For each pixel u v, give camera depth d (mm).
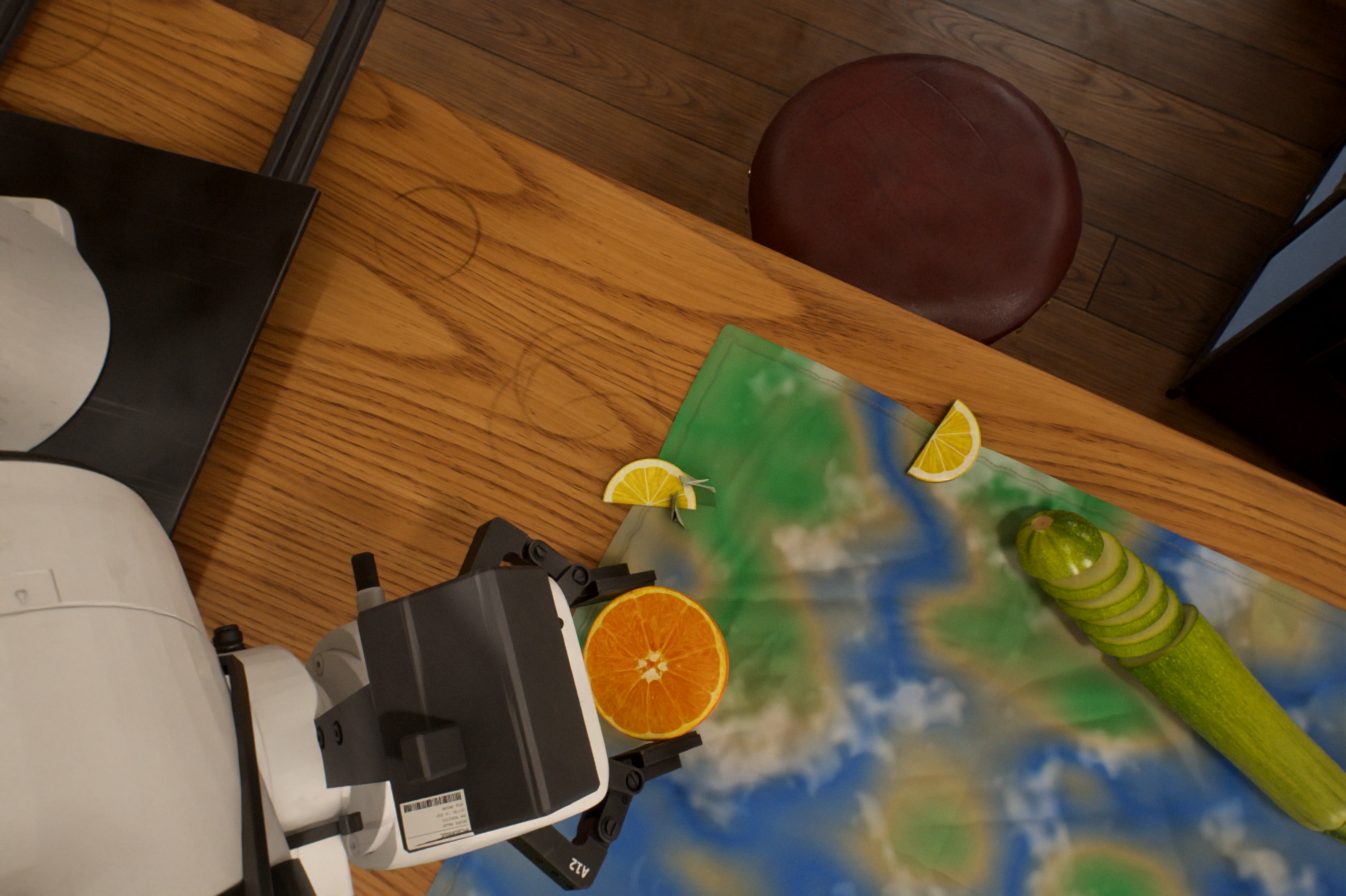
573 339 586
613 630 472
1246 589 540
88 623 210
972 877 500
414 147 623
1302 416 1488
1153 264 1756
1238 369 1494
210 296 567
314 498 561
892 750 518
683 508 550
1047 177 958
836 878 502
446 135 625
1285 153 1815
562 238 604
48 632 204
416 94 634
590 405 574
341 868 316
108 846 179
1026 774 514
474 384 579
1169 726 520
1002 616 536
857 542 549
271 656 337
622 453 566
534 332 587
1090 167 1811
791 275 596
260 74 639
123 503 246
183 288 569
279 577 549
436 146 623
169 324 563
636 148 1833
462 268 599
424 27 1912
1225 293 1739
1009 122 975
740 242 602
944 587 542
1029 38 1890
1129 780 513
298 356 585
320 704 325
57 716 192
